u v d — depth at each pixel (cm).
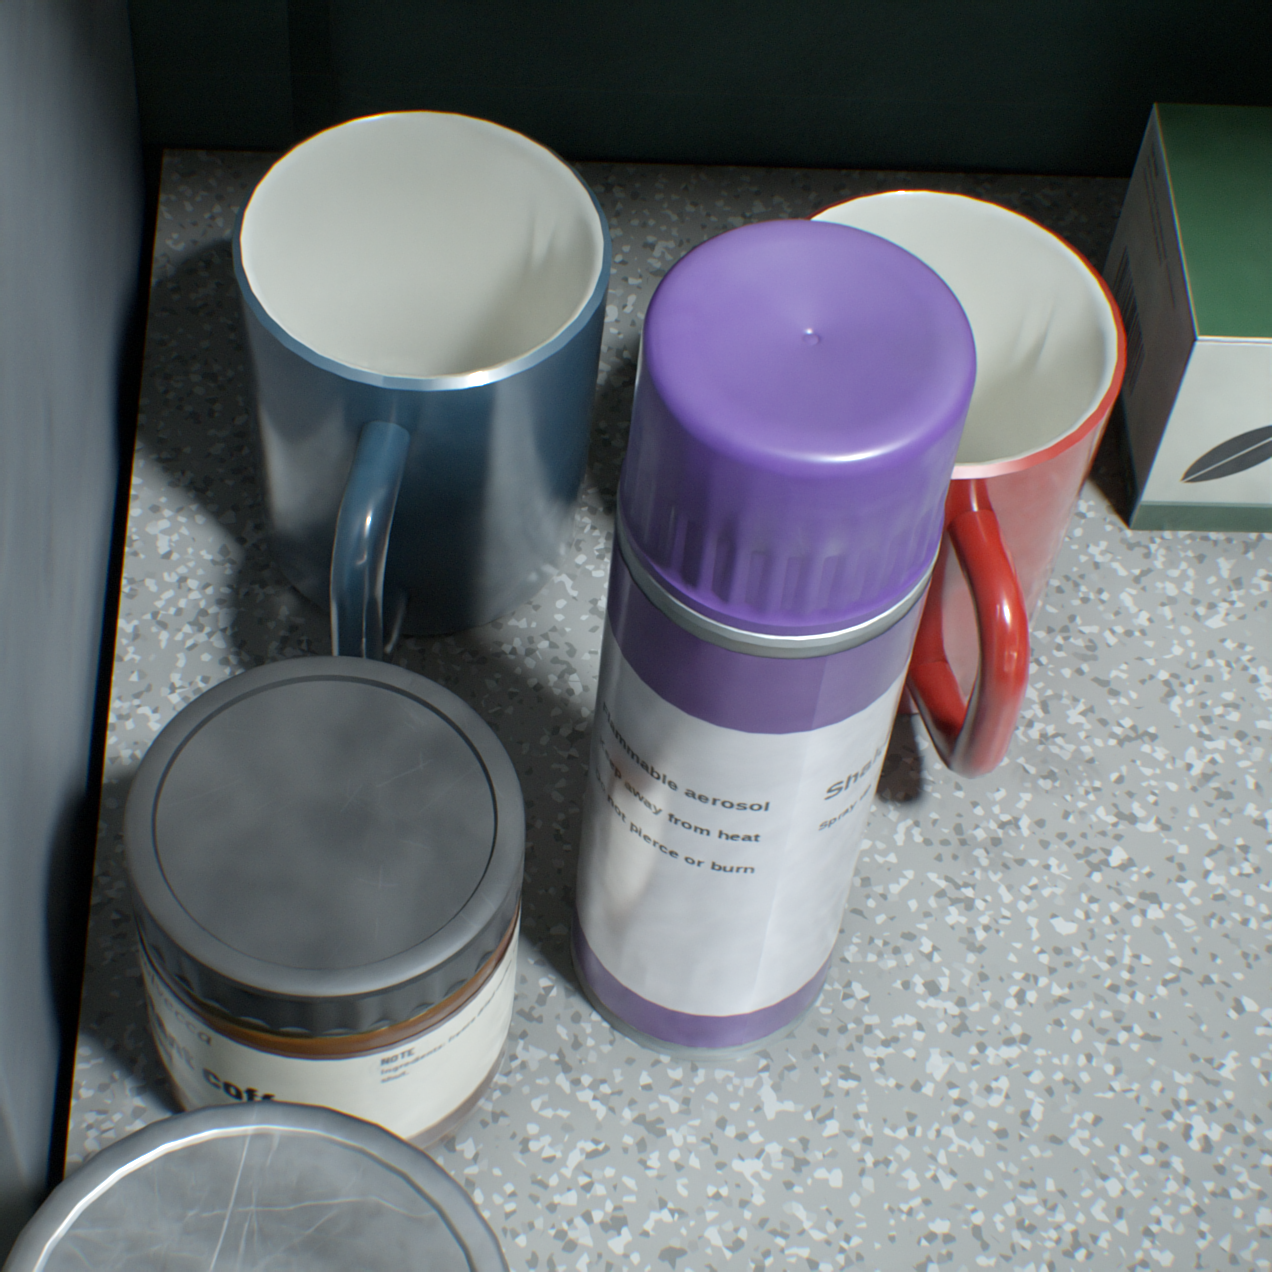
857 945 62.7
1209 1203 59.7
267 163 75.2
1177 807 65.4
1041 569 63.4
